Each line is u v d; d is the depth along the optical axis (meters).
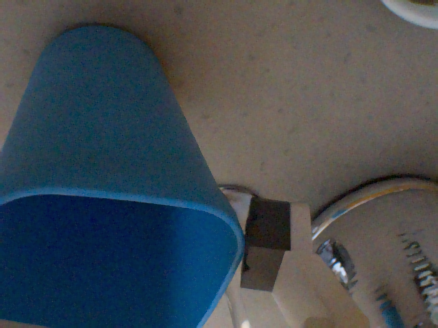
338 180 0.256
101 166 0.101
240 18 0.183
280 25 0.188
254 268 0.114
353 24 0.194
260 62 0.198
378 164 0.254
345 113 0.225
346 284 0.233
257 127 0.221
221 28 0.184
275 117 0.219
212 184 0.116
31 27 0.168
